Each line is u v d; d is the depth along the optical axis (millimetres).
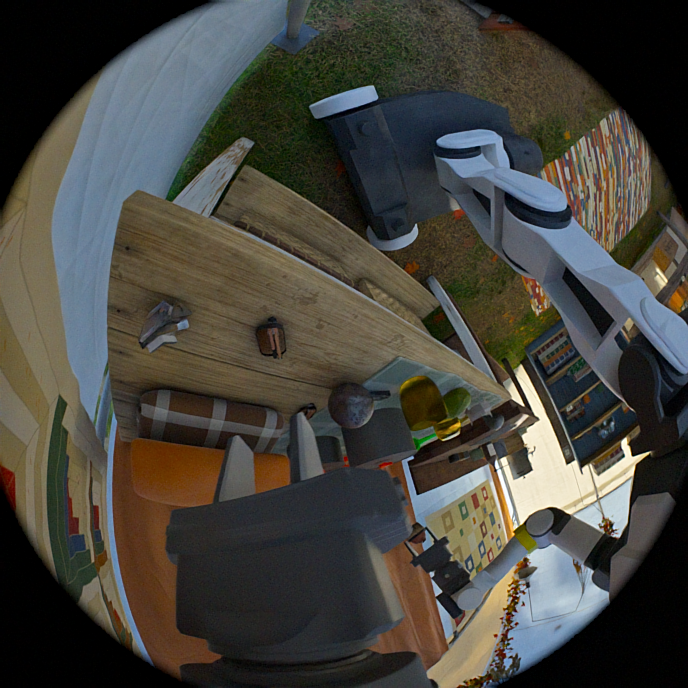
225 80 329
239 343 284
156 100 155
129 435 439
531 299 1663
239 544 68
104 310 447
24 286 53
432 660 464
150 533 389
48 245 70
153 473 232
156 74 103
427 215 802
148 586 281
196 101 290
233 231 197
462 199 535
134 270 169
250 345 292
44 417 95
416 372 442
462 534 1236
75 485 159
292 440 127
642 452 143
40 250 62
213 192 266
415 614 679
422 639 572
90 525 173
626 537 107
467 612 791
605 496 1330
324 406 477
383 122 500
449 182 549
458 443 1072
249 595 51
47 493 77
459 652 591
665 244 808
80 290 256
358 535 70
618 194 780
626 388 199
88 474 214
